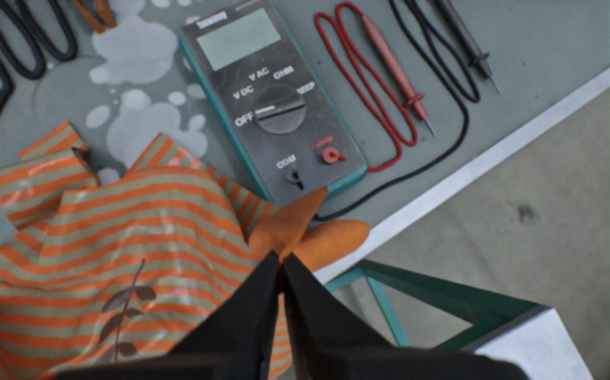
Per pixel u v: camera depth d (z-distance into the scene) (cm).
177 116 29.0
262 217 25.4
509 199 123.6
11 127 28.1
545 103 31.1
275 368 31.0
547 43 32.0
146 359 5.7
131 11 30.1
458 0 32.1
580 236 123.2
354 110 30.0
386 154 29.6
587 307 119.8
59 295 25.8
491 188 123.8
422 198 30.8
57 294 25.8
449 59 31.2
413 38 30.9
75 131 28.1
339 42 30.8
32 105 28.4
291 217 15.3
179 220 26.5
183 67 29.6
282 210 19.2
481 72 30.7
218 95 25.6
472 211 122.2
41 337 24.1
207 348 6.9
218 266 23.8
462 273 118.9
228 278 23.6
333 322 7.8
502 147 31.9
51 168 23.2
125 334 25.0
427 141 30.0
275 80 26.0
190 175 25.1
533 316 30.6
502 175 124.8
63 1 29.8
